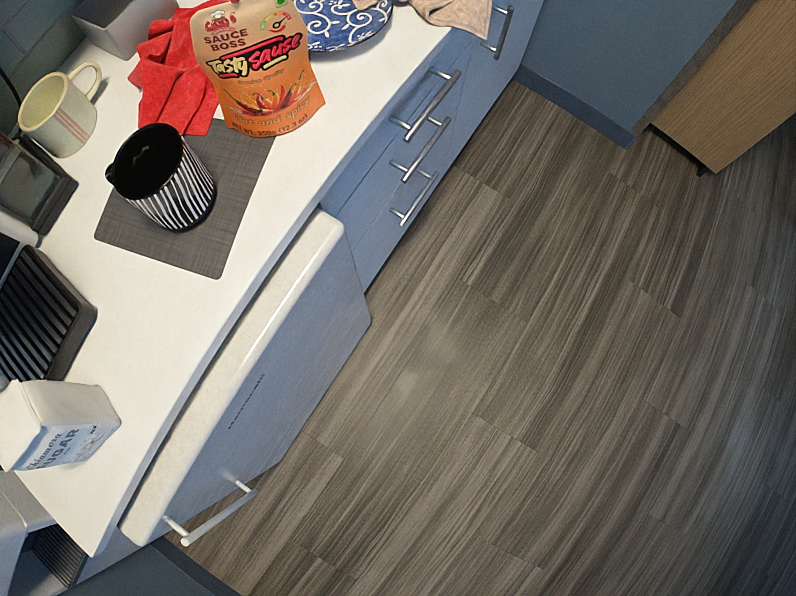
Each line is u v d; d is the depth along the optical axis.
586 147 1.509
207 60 0.377
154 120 0.497
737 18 0.763
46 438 0.308
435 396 1.323
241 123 0.478
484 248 1.420
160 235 0.476
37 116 0.460
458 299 1.385
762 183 1.516
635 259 1.424
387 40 0.537
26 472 0.409
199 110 0.509
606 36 1.126
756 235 1.461
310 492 1.254
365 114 0.512
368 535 1.229
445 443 1.294
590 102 1.425
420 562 1.212
